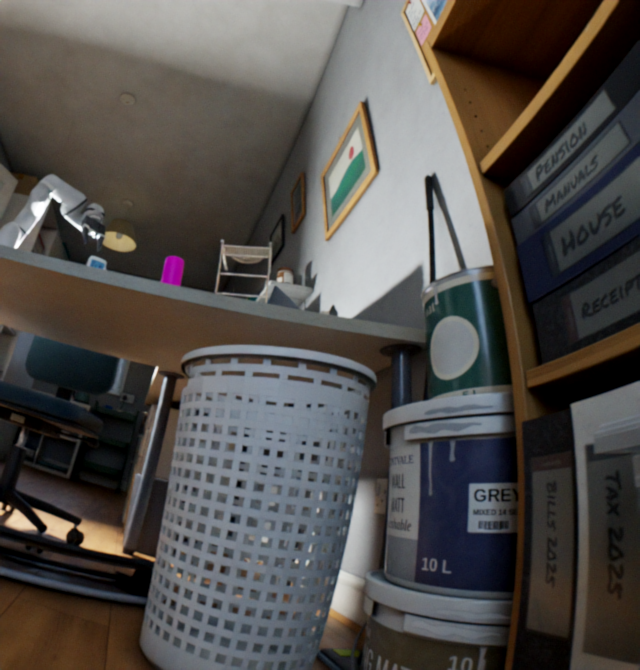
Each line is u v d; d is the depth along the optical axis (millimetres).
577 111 321
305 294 1862
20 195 3472
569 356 247
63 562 927
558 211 312
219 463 582
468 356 423
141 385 4382
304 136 2499
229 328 1012
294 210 2415
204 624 433
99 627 559
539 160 351
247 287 3456
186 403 724
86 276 1003
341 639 569
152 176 3512
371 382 668
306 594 426
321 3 1924
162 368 1544
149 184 3613
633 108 218
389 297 1109
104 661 435
